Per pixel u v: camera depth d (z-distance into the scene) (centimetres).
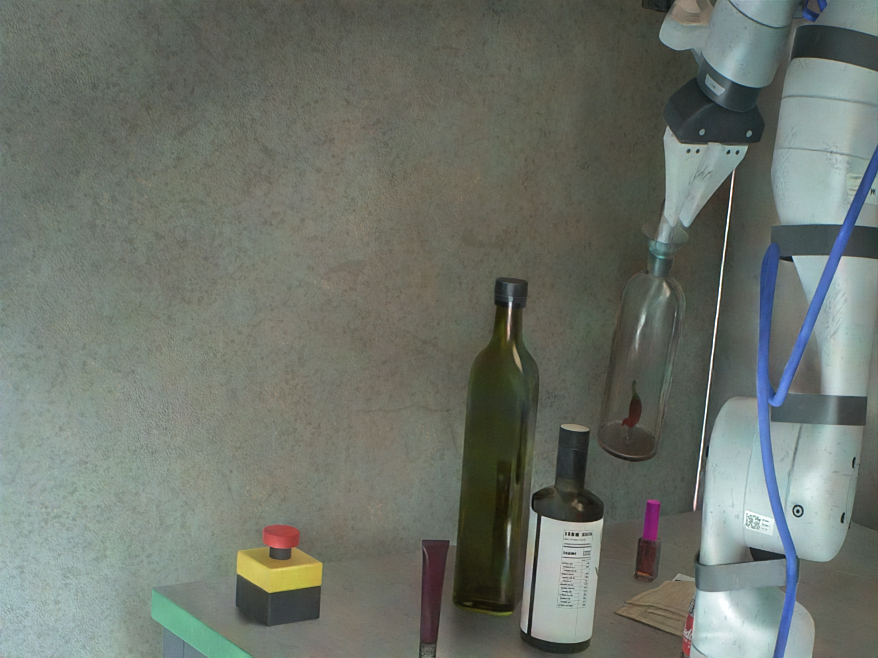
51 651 198.2
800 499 117.0
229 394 206.5
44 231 184.2
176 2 188.3
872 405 247.4
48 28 178.7
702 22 154.1
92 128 185.1
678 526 231.5
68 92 182.1
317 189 207.9
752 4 149.7
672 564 214.5
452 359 230.6
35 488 191.4
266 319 207.5
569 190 237.9
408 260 220.8
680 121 156.7
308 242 209.0
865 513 250.7
